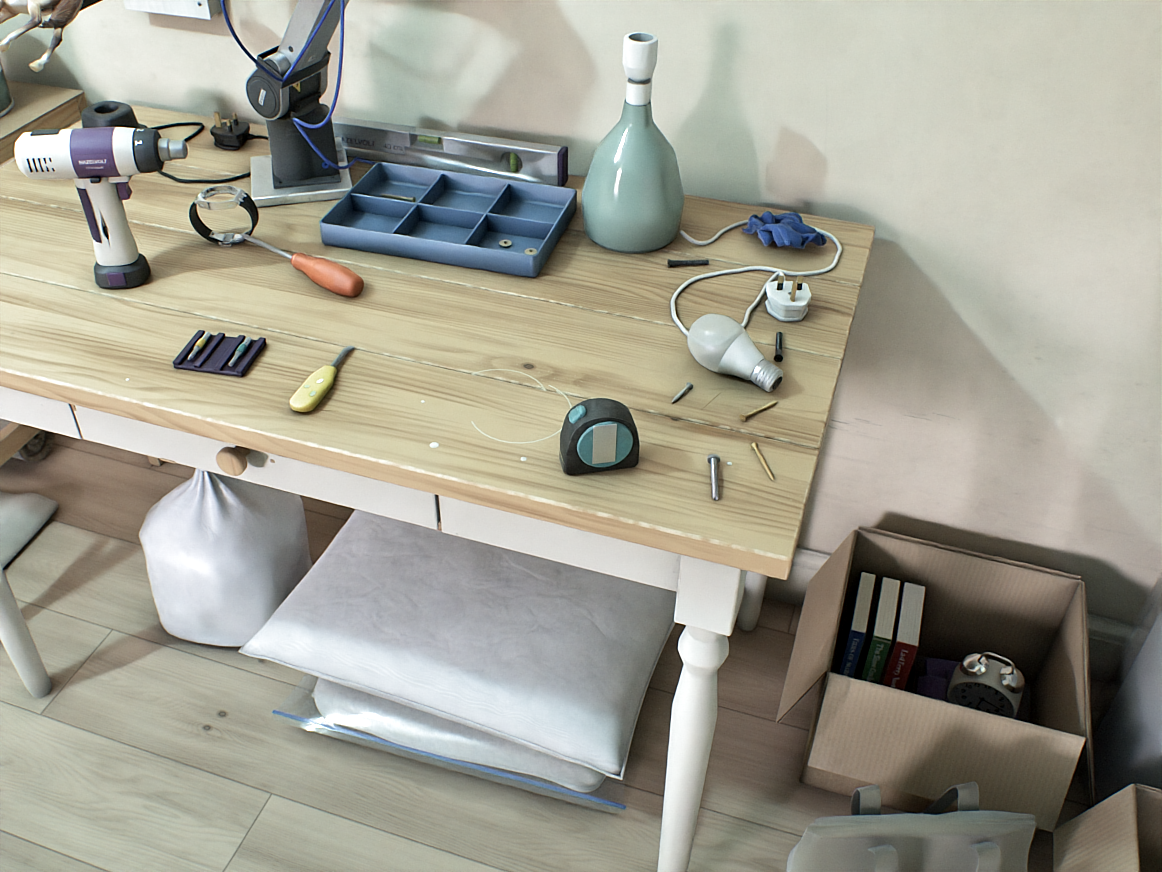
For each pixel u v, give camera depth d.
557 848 1.546
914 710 1.443
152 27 1.632
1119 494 1.589
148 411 1.113
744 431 1.092
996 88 1.302
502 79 1.503
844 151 1.411
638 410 1.118
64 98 1.691
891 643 1.672
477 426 1.089
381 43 1.528
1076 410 1.529
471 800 1.603
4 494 2.078
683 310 1.262
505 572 1.644
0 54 1.756
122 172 1.188
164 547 1.705
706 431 1.090
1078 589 1.606
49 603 1.881
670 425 1.097
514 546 1.140
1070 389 1.513
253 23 1.573
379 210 1.417
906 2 1.276
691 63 1.405
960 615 1.724
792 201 1.476
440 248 1.317
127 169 1.185
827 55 1.343
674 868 1.411
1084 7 1.218
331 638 1.575
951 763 1.448
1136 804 1.356
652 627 1.620
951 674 1.700
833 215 1.470
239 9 1.566
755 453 1.065
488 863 1.526
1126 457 1.549
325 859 1.524
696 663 1.136
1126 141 1.290
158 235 1.377
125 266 1.265
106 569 1.946
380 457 1.050
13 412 1.282
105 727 1.686
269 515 1.750
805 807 1.603
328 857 1.527
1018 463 1.613
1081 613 1.561
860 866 1.271
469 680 1.521
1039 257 1.412
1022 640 1.715
